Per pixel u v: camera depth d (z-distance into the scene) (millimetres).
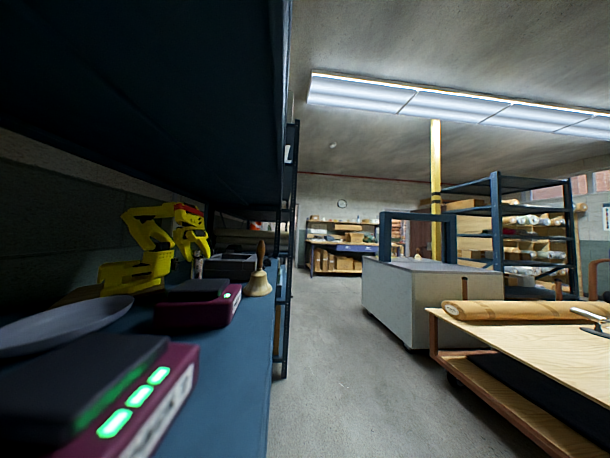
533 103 1361
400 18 891
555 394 594
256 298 287
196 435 93
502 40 968
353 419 606
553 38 948
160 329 184
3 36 117
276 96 135
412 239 3408
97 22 107
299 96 1428
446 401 689
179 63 131
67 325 185
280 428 568
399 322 1004
